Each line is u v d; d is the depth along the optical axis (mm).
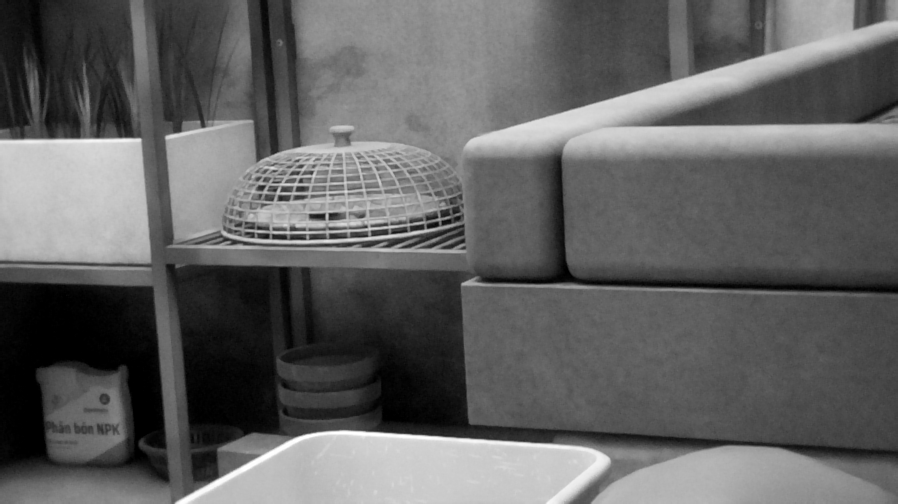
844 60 1119
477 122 2924
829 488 332
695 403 640
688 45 2289
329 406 2866
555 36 2842
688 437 644
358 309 3078
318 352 3017
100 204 2841
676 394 643
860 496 333
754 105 914
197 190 2892
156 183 2668
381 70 2982
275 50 3027
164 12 3142
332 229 2637
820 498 329
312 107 3049
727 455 343
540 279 662
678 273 636
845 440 619
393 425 3087
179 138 2840
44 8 3248
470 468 618
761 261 621
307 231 2601
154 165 2664
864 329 610
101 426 3151
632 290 643
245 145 3029
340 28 3001
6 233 2930
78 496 2990
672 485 337
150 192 2675
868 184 601
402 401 3072
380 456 633
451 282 2994
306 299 3094
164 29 3148
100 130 3021
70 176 2856
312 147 2795
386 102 2988
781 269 619
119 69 3202
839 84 1106
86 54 3067
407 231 2747
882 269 604
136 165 2799
